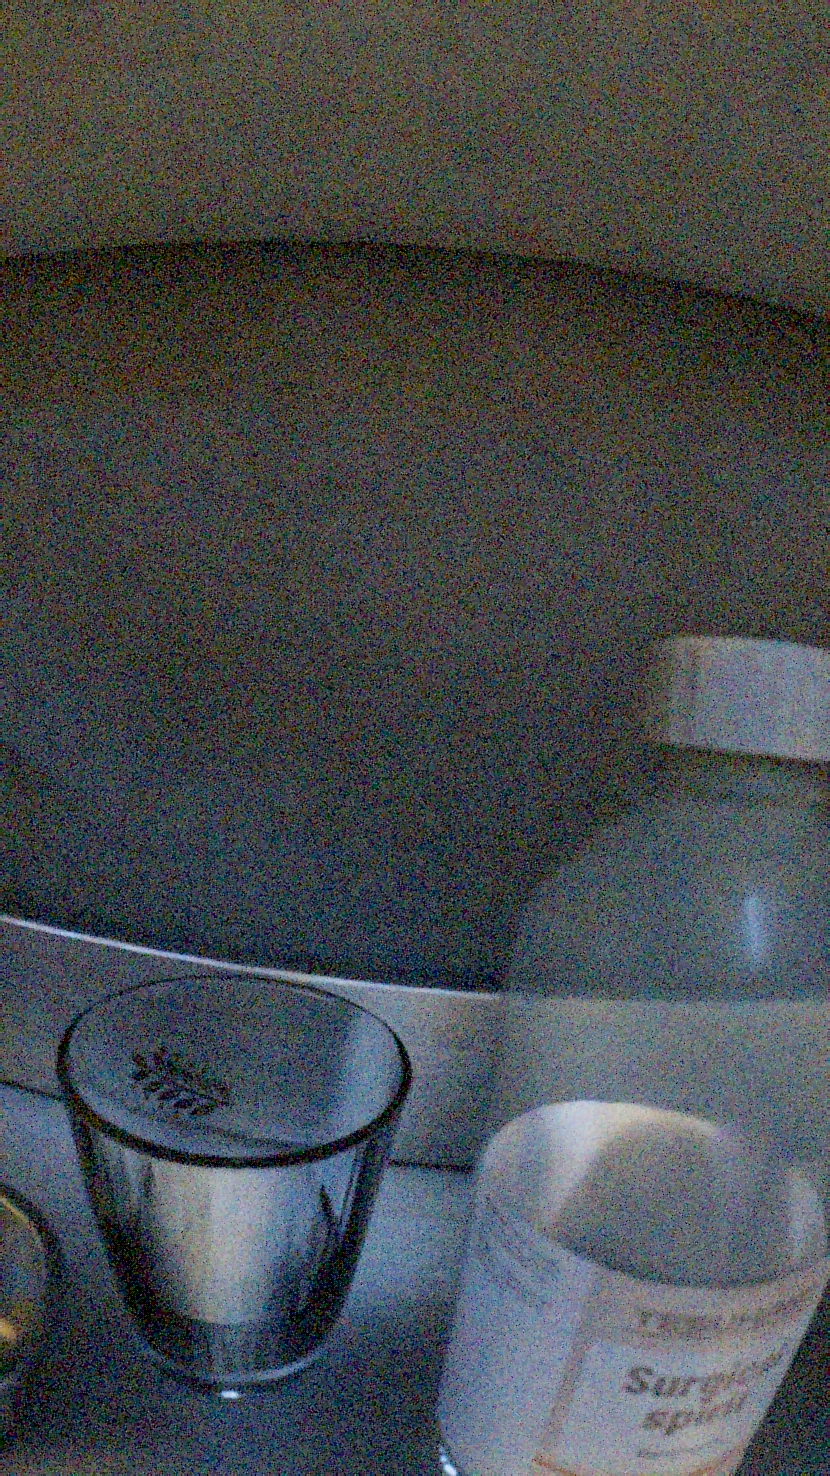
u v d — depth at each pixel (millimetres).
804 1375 121
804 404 241
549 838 242
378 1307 154
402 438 243
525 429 242
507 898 242
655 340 242
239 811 243
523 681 242
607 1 119
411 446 243
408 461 243
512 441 242
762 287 230
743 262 217
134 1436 98
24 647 244
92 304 245
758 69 129
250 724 243
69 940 228
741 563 241
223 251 244
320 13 131
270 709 243
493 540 242
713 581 241
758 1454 99
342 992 226
